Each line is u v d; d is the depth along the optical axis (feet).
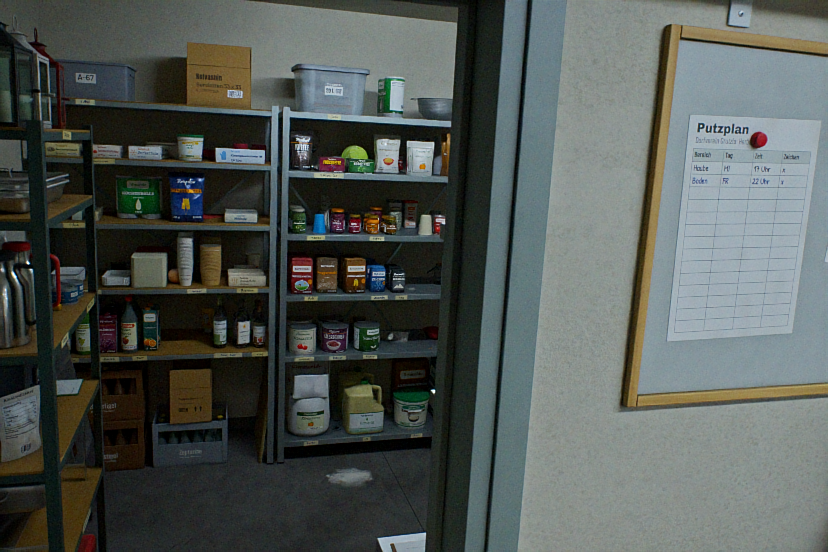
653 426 3.045
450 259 2.924
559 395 2.875
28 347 5.998
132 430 12.101
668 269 2.880
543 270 2.738
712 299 2.973
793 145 2.934
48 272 5.779
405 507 11.351
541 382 2.837
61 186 7.160
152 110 11.546
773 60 2.824
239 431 13.948
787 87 2.870
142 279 11.384
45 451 6.029
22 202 5.889
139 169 12.555
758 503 3.317
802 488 3.381
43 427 5.985
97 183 12.404
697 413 3.101
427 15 13.054
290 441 12.646
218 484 11.778
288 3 12.587
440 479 3.099
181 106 10.994
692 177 2.823
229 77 11.372
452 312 2.953
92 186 7.890
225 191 13.057
